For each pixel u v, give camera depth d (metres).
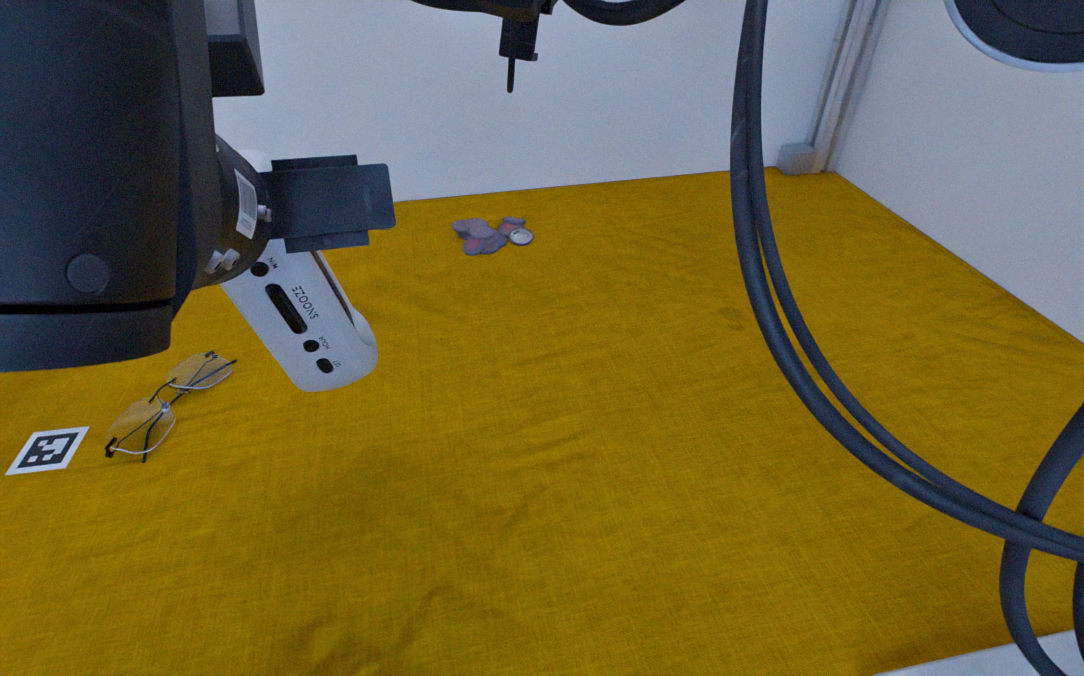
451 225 0.792
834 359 0.570
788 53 0.821
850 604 0.383
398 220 0.805
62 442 0.501
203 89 0.123
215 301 0.661
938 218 0.733
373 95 0.754
